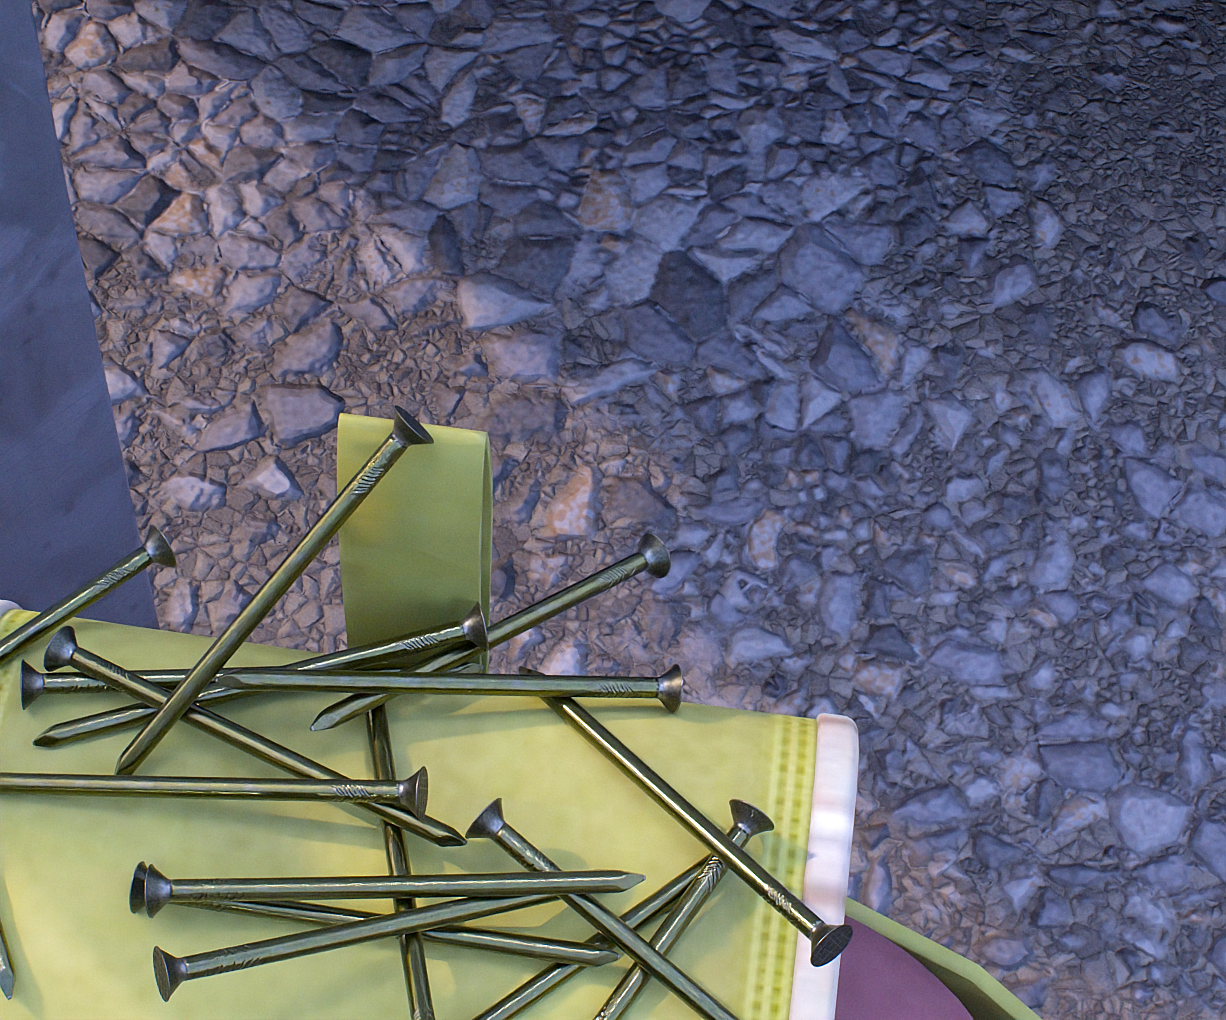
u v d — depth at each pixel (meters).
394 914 0.409
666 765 0.443
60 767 0.438
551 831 0.434
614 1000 0.415
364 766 0.440
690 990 0.413
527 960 0.422
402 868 0.421
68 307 0.614
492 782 0.439
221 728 0.433
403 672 0.440
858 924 0.488
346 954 0.421
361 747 0.442
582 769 0.442
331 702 0.449
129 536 0.705
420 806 0.421
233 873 0.428
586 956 0.415
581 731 0.444
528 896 0.419
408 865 0.422
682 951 0.424
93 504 0.680
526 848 0.420
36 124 0.559
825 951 0.408
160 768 0.438
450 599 0.455
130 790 0.428
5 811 0.433
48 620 0.451
